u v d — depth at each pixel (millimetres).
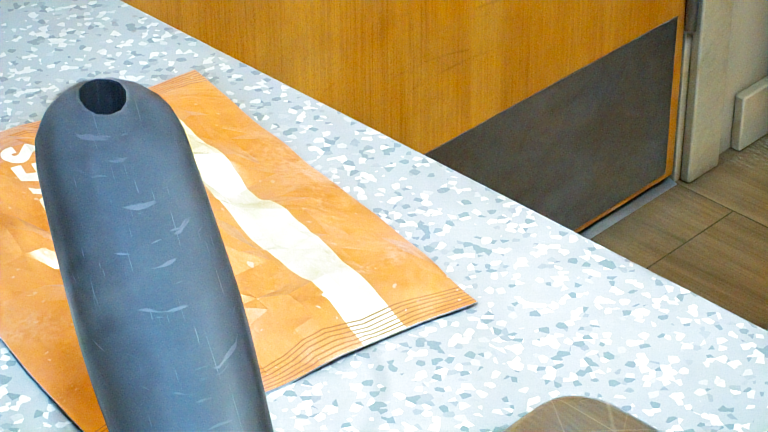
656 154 2155
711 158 2216
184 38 596
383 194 526
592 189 2089
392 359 468
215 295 370
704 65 2128
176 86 568
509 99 1921
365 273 489
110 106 412
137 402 353
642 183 2157
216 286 372
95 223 379
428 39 1795
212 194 514
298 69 1685
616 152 2095
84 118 397
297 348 466
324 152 543
